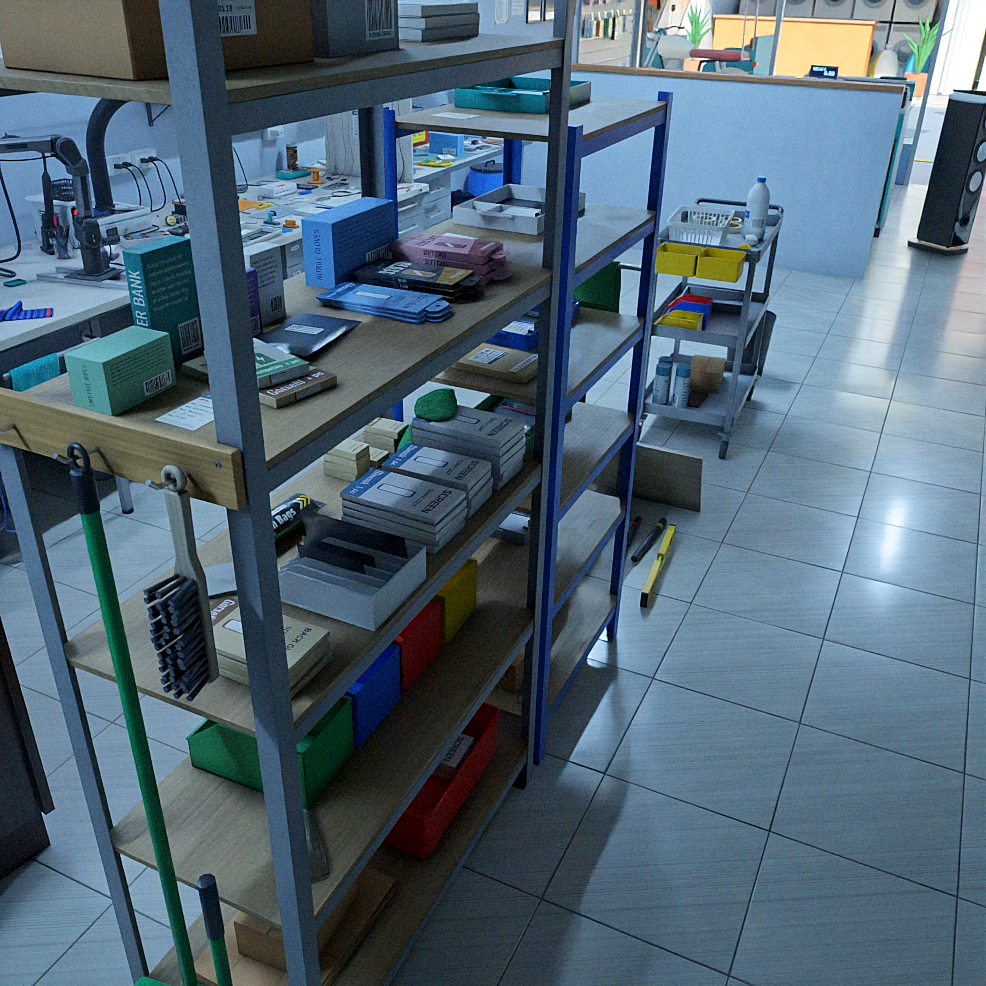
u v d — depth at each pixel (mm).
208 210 893
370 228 1663
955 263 6556
